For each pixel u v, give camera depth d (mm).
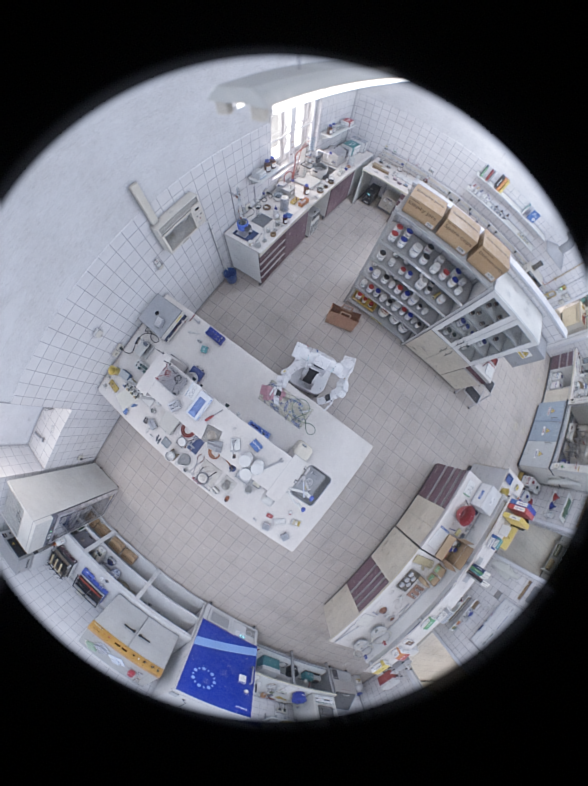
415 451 3358
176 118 1104
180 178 1672
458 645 2016
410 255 2102
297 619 3006
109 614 1771
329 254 3758
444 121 1701
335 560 3157
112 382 2561
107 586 2228
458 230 1469
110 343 2382
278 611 3033
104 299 1936
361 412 3436
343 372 2118
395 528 3062
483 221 2778
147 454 3363
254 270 3314
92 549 2692
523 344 1720
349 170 3018
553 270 2248
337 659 2835
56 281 1346
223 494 2439
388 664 1614
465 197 2690
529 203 1790
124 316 2336
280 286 3678
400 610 2206
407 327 3080
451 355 2834
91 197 1137
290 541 2371
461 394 3462
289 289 3672
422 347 3196
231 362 2611
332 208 3701
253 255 2935
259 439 2064
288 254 3619
